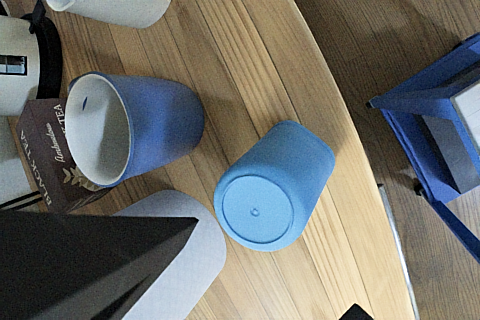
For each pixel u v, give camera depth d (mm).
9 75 244
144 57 240
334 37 946
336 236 201
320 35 966
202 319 293
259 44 193
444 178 706
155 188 271
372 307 200
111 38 254
